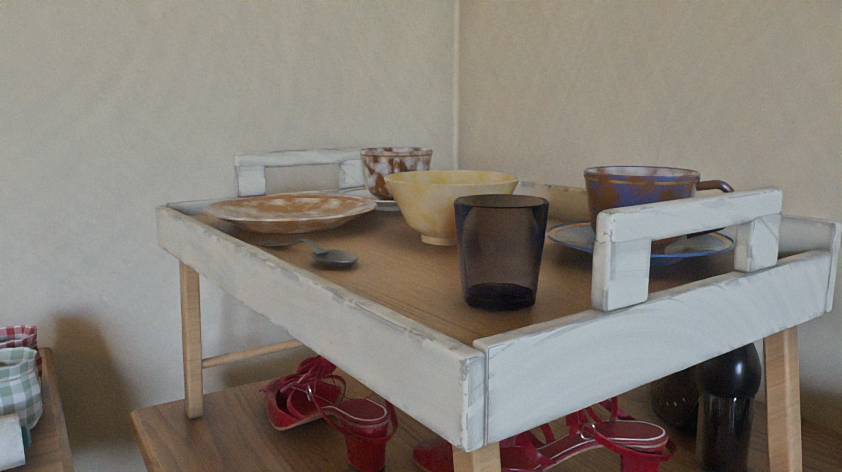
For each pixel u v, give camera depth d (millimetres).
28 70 926
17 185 942
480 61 1244
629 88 956
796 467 490
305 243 566
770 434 497
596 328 324
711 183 483
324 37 1152
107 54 975
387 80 1232
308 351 1240
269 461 675
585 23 1013
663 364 364
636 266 334
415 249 541
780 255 498
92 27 959
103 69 976
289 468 662
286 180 1159
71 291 1003
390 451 694
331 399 790
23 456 634
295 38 1124
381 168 726
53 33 934
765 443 709
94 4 955
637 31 933
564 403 319
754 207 393
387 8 1207
